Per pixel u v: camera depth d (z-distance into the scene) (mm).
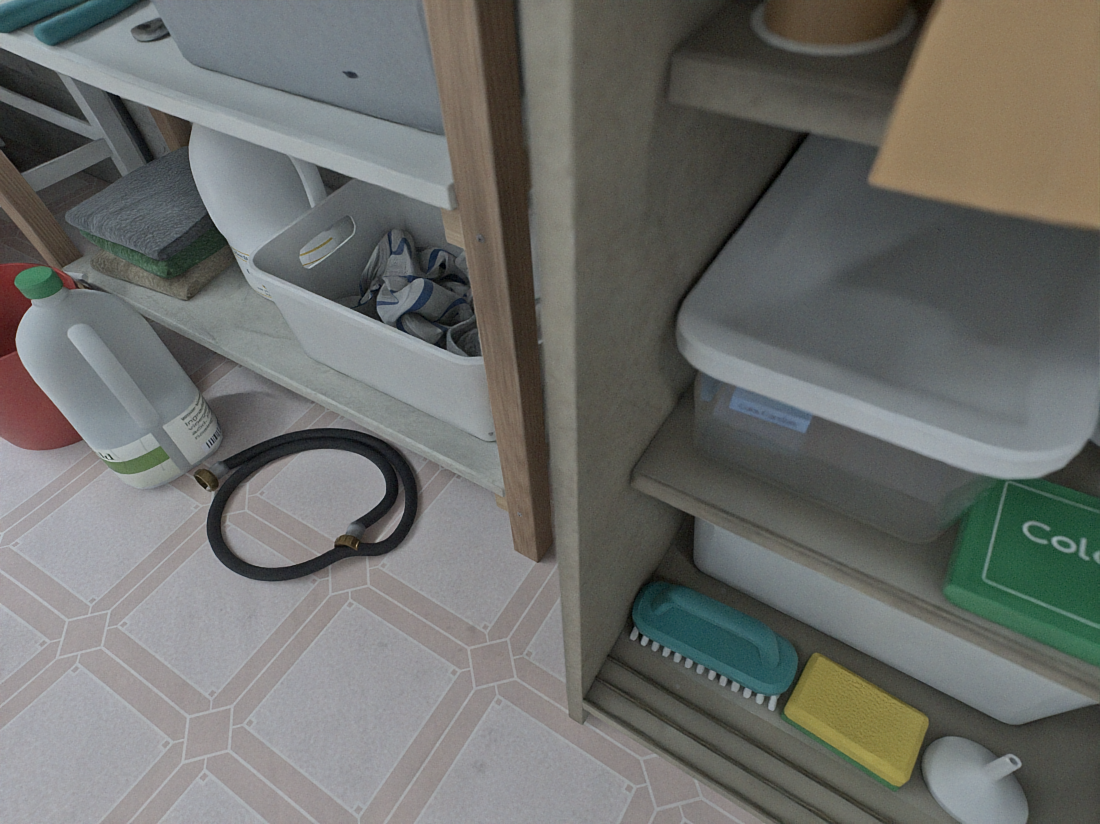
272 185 909
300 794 715
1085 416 340
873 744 613
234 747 748
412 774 720
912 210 459
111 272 1046
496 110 429
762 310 407
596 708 670
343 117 553
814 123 260
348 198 910
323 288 923
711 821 679
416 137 527
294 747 745
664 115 292
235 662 809
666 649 696
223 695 785
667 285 389
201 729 763
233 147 856
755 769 636
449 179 487
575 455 372
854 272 423
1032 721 654
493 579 856
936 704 664
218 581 878
